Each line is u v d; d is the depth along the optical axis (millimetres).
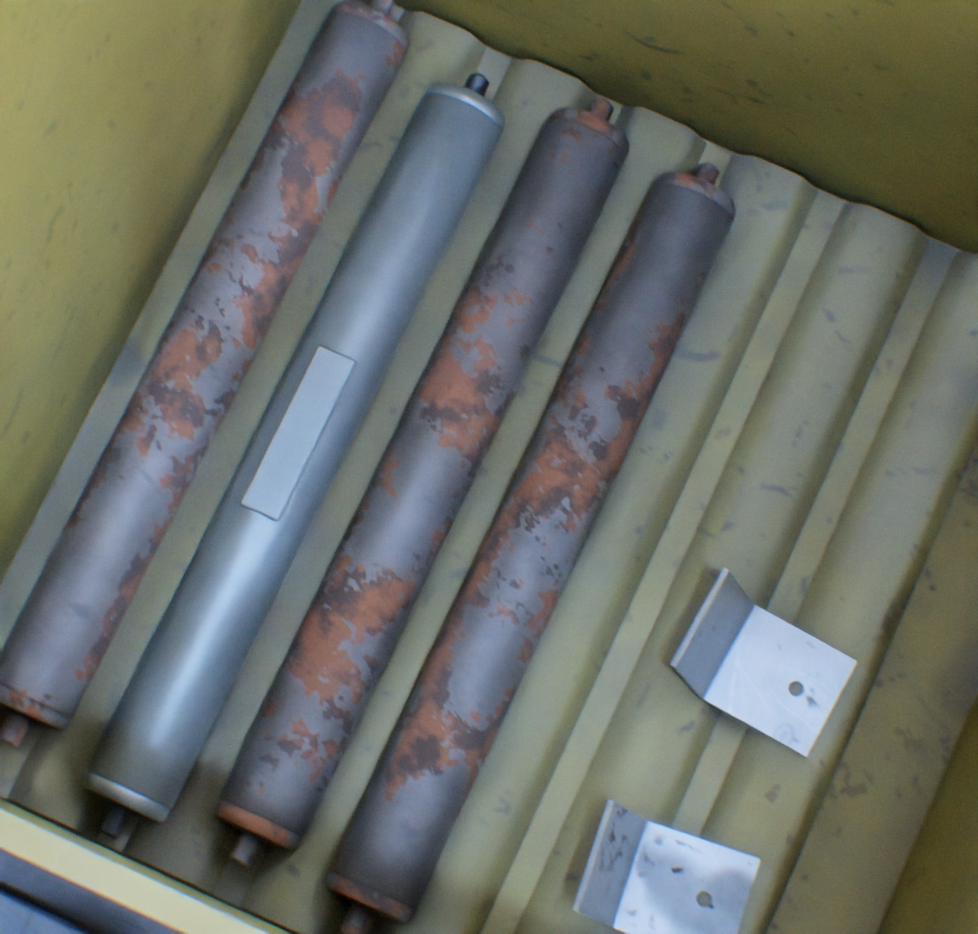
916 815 1290
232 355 1289
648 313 1293
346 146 1321
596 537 1306
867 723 1300
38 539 1299
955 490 1328
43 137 1018
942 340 1335
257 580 1261
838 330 1335
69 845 793
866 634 1298
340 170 1323
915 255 1353
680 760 1283
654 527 1315
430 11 1368
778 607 1312
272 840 1235
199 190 1333
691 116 1346
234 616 1255
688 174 1363
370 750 1279
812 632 1299
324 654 1249
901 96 1203
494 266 1300
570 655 1292
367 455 1313
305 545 1302
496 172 1350
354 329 1287
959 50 1128
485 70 1376
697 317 1334
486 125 1321
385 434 1316
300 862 1265
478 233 1342
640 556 1311
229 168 1347
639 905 1261
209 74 1241
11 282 1066
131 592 1273
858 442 1333
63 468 1308
